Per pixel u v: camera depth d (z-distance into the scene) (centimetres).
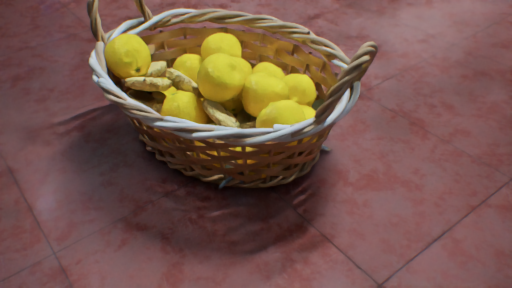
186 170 73.2
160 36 84.5
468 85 90.9
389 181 71.1
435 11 116.8
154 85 69.6
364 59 54.7
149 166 75.0
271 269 59.4
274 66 78.4
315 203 67.9
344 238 62.9
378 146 77.5
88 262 61.0
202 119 69.6
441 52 101.0
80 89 93.1
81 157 77.1
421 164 73.9
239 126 70.4
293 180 71.7
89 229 65.2
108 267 60.3
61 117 85.9
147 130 67.6
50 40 109.4
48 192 71.1
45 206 68.9
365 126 81.8
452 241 62.3
